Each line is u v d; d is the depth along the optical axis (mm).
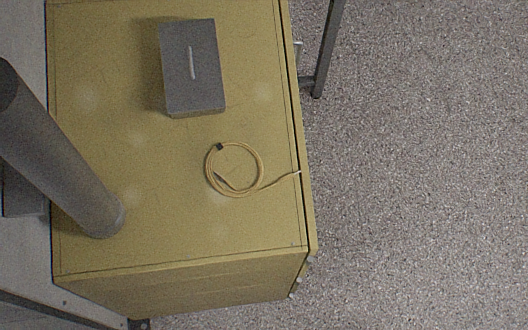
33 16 1567
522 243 2868
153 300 2049
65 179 1137
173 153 1616
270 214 1608
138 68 1661
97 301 1887
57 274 1510
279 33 1735
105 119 1617
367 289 2731
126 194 1576
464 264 2811
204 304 2365
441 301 2757
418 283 2765
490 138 2978
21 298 1344
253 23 1733
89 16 1681
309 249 1615
